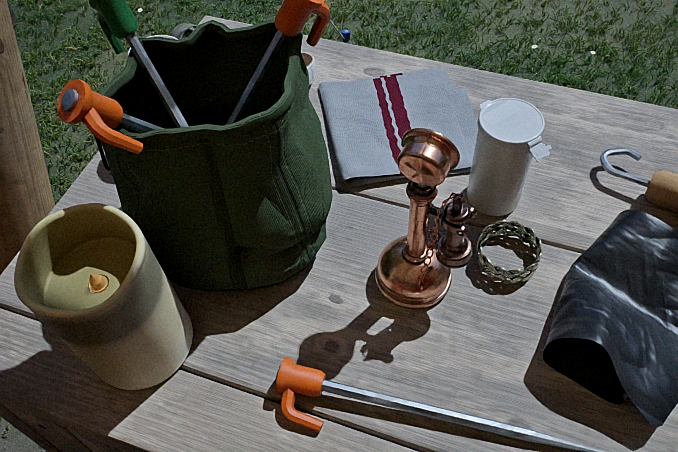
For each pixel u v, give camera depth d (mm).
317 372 436
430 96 618
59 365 467
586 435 424
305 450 424
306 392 433
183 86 513
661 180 514
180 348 448
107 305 354
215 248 442
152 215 426
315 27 431
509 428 418
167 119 523
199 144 389
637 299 475
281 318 484
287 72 401
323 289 498
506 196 513
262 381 454
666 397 419
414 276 466
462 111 608
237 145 384
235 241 441
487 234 512
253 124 378
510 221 509
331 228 533
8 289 507
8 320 491
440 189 554
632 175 534
